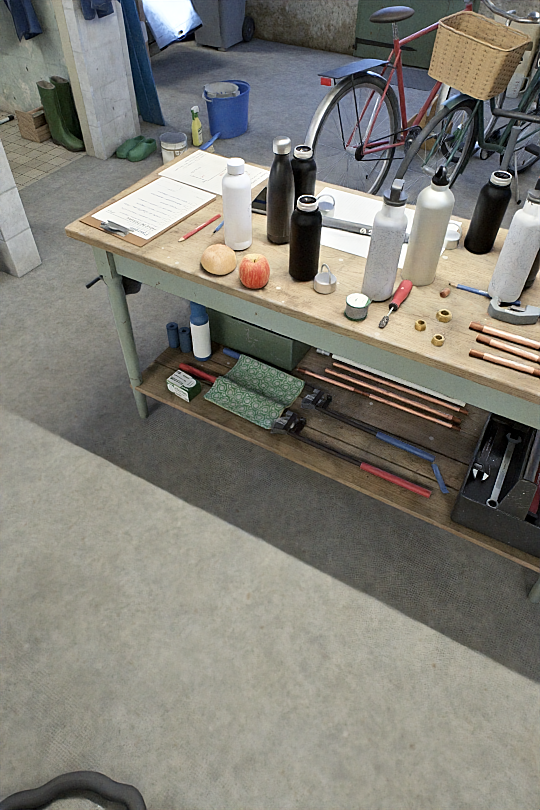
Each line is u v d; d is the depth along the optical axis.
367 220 1.589
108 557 1.754
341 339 1.388
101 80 3.404
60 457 2.017
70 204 3.260
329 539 1.803
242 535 1.810
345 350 1.405
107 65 3.402
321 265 1.438
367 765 1.386
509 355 1.211
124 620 1.621
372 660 1.552
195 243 1.504
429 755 1.401
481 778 1.370
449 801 1.339
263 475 1.971
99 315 2.570
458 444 1.841
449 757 1.399
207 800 1.335
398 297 1.311
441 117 2.515
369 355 1.376
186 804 1.330
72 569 1.726
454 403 1.966
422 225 1.267
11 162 3.618
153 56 5.093
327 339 1.411
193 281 1.430
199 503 1.890
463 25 2.499
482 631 1.609
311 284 1.382
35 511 1.865
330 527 1.832
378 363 1.378
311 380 2.038
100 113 3.488
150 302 2.639
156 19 4.454
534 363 1.194
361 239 1.521
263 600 1.664
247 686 1.504
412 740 1.423
